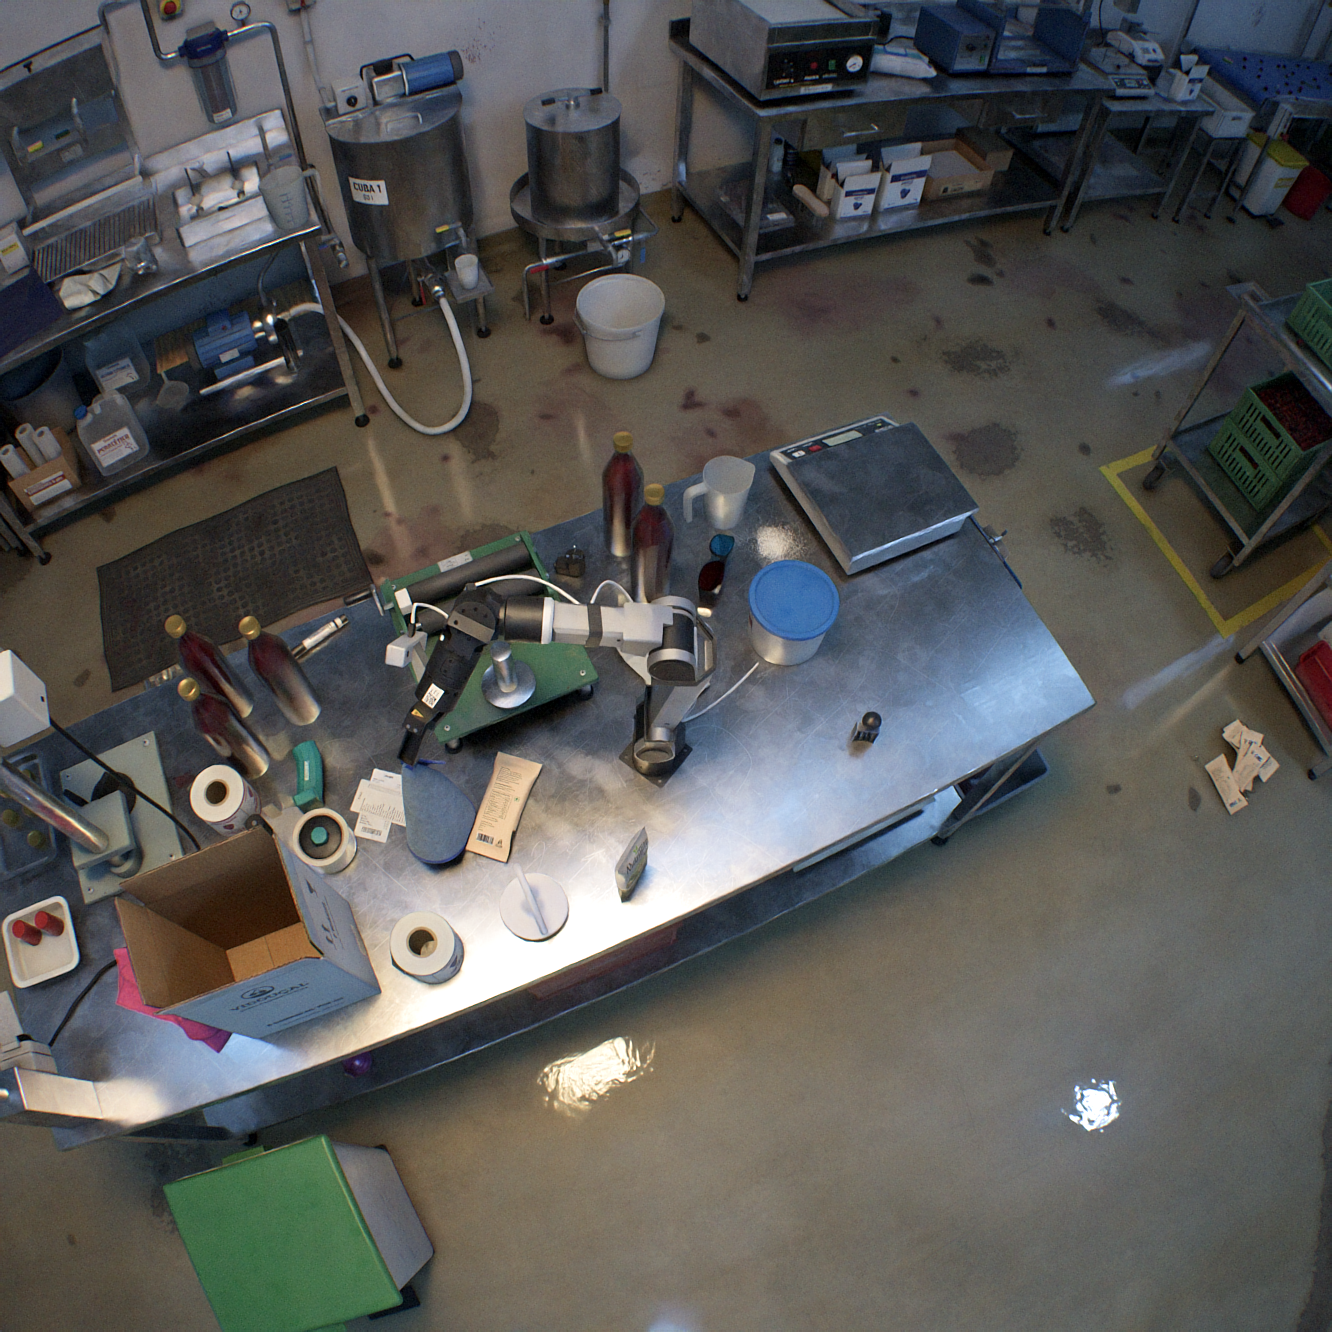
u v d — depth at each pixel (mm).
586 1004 2039
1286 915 2344
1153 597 2843
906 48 2937
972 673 1685
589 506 2905
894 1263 1925
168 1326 1722
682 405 3115
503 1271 1895
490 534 2846
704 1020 2215
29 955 1350
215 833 1488
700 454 3017
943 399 3191
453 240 2740
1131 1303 1835
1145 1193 1983
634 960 2070
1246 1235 1897
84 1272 1755
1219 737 2614
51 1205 1831
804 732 1620
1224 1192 1966
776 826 1540
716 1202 2001
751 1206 1997
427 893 1464
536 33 2696
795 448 1850
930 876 2401
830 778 1582
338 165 2437
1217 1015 2211
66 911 1370
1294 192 4095
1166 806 2505
